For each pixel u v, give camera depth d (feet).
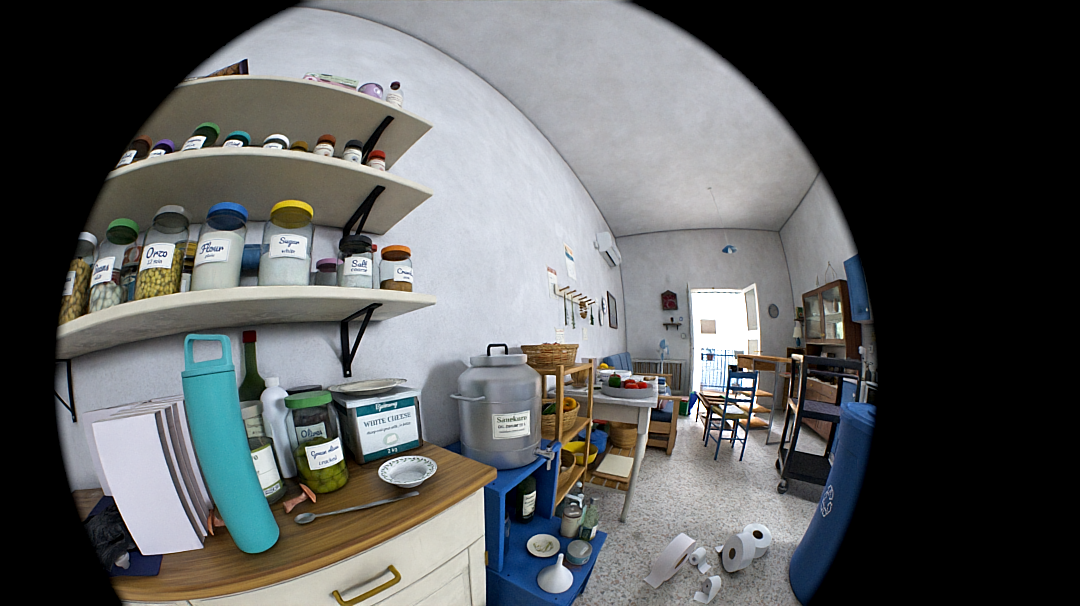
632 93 2.197
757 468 3.199
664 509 3.606
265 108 0.555
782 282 4.592
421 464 1.380
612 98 2.698
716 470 4.111
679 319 10.529
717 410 4.917
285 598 0.552
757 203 3.306
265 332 1.414
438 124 2.303
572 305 5.172
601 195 8.161
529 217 4.067
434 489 1.200
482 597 1.585
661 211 8.013
